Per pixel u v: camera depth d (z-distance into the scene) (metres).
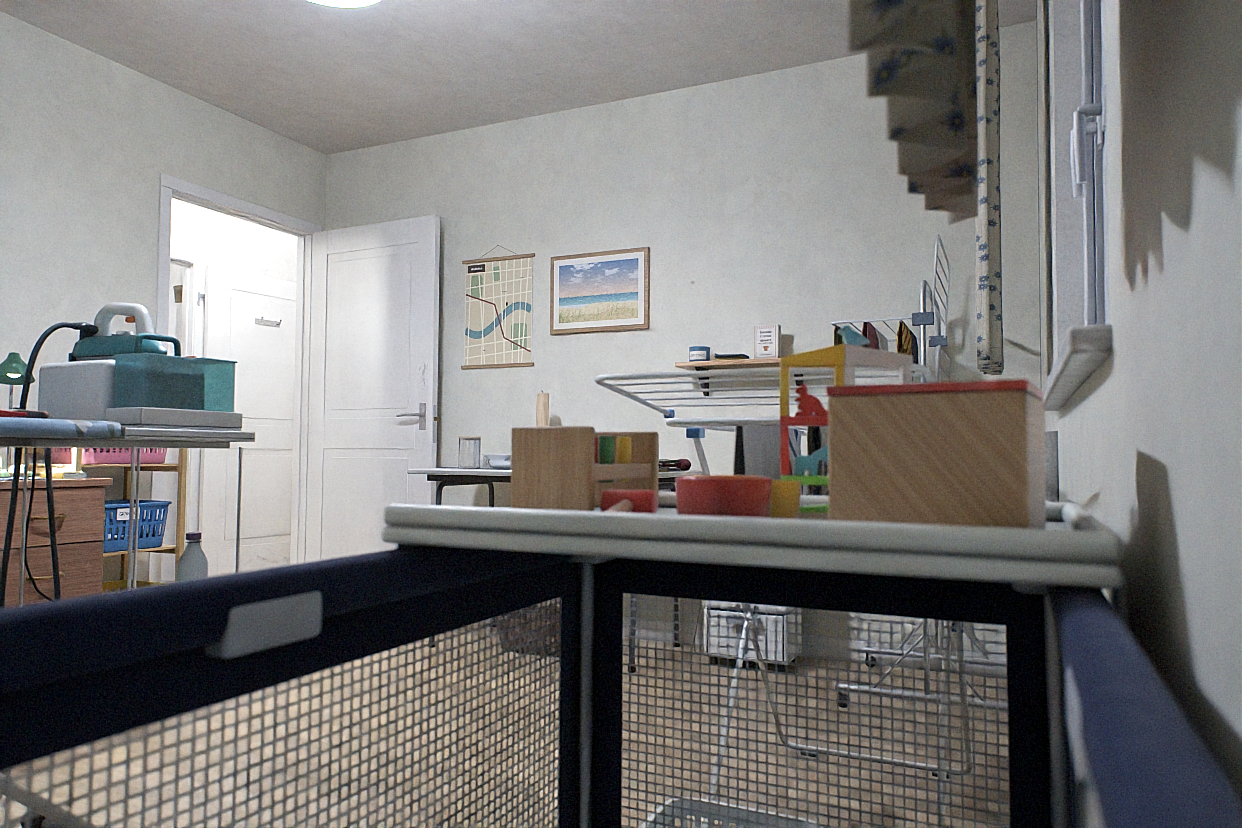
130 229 3.743
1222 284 0.418
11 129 3.312
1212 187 0.437
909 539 0.643
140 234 3.785
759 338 3.600
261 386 5.760
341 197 4.750
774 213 3.694
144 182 3.807
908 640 3.387
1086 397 1.213
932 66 0.606
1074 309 1.992
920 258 3.430
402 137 4.535
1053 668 0.949
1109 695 0.354
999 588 0.992
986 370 2.521
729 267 3.770
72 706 0.562
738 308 3.744
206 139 4.101
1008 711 0.983
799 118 3.665
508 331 4.242
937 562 0.634
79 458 3.149
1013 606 0.985
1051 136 2.190
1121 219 0.801
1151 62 0.623
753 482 0.768
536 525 0.781
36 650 0.521
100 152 3.628
